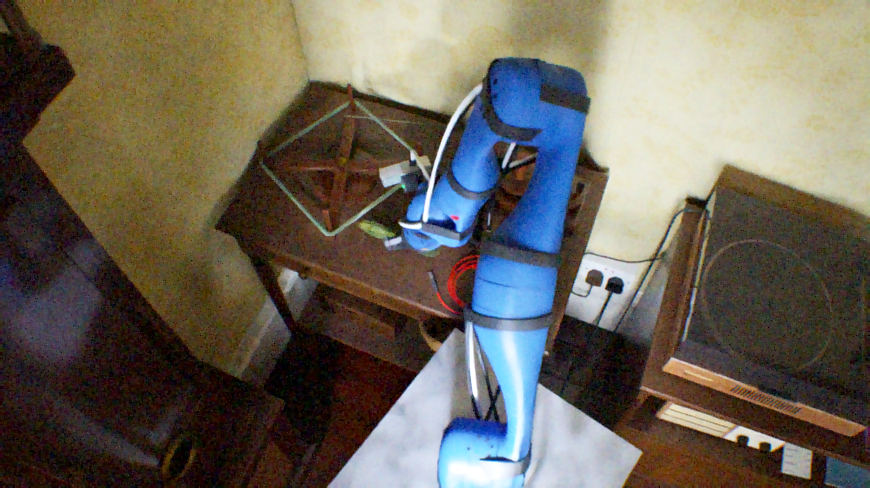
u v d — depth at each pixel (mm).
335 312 1789
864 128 1017
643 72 1157
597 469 1015
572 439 1043
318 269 1277
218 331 1572
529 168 1333
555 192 670
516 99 625
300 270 1389
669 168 1333
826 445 1049
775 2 915
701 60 1076
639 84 1185
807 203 1228
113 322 802
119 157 1032
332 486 1010
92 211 1009
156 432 985
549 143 672
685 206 1337
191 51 1117
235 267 1556
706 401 1107
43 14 769
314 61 1524
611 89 1226
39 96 528
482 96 669
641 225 1530
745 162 1221
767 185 1243
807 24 917
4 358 623
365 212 1274
